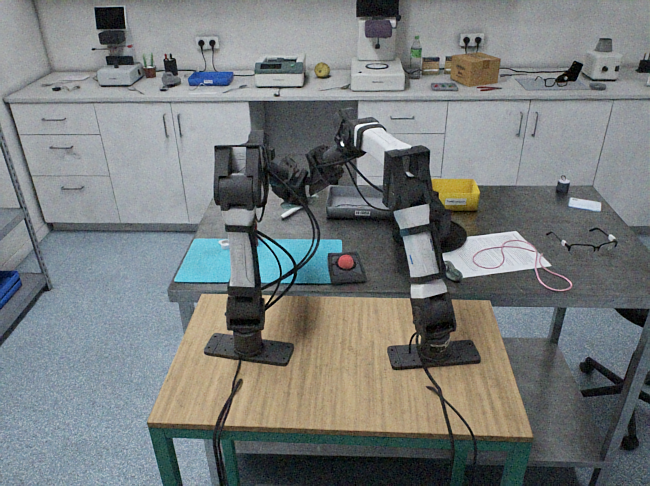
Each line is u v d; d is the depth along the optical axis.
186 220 3.600
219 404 1.155
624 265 1.613
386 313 1.406
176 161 3.395
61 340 2.774
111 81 3.371
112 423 2.312
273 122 3.835
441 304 1.201
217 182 1.136
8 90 3.293
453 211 1.923
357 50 3.605
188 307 1.621
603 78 3.276
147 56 3.687
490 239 1.753
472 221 1.859
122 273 3.287
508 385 1.185
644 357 1.635
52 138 3.357
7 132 3.287
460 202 1.901
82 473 2.106
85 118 3.283
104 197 3.544
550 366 2.264
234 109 3.213
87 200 3.560
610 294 1.493
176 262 3.380
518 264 1.627
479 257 1.664
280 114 3.804
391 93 3.153
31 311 2.985
